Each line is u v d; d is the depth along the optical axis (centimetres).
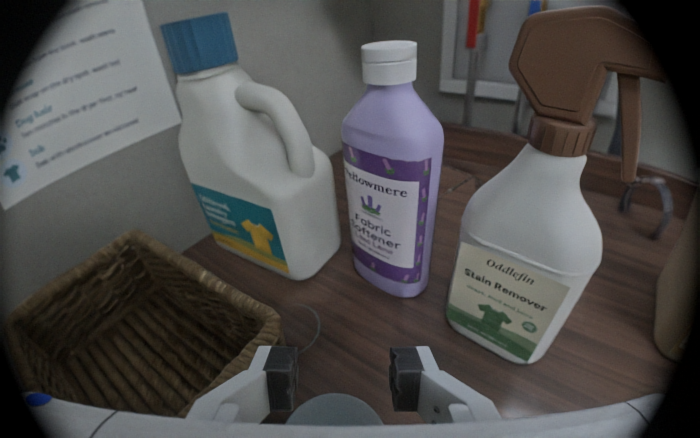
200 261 41.1
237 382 9.6
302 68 50.6
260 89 27.5
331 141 63.0
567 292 19.1
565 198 17.7
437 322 30.7
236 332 28.9
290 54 47.7
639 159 45.6
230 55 28.8
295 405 25.6
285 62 47.5
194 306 32.6
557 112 15.8
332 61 55.7
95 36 26.9
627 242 36.2
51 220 29.3
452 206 45.6
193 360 28.6
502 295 23.1
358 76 63.1
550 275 19.5
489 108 57.1
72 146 28.8
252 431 6.9
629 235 37.1
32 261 28.6
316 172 31.8
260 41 42.7
